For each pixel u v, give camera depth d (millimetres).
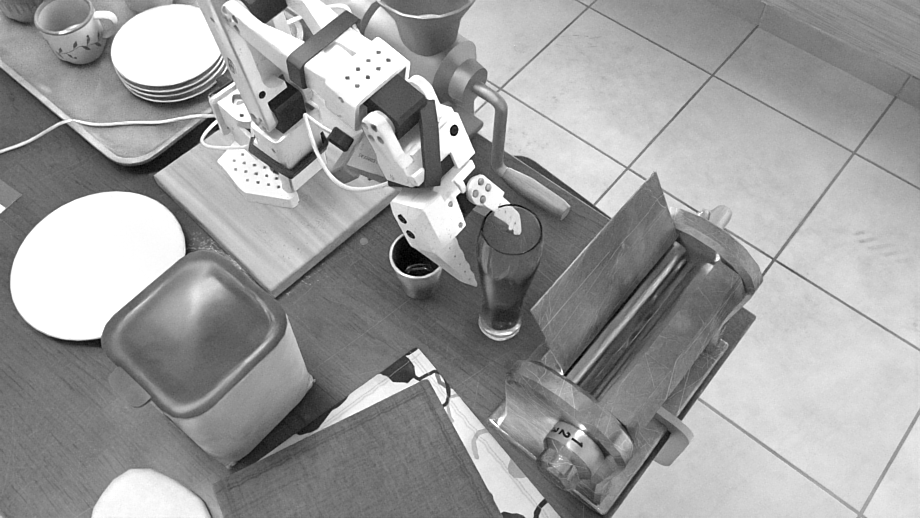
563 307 522
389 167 535
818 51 2084
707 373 674
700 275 585
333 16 544
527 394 545
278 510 627
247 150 769
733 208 1858
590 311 542
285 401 642
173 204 781
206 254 602
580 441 516
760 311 1721
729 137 1965
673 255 594
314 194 765
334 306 722
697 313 561
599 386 548
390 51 524
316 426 663
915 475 1538
